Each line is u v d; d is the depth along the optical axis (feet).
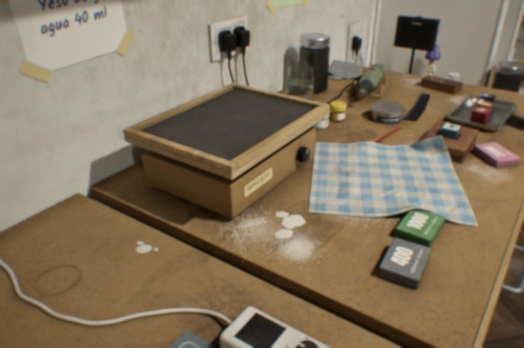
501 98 3.620
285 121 2.385
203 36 2.862
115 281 1.795
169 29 2.611
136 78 2.511
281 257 1.922
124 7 2.318
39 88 2.063
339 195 2.341
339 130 3.074
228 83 3.208
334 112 3.210
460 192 2.368
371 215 2.181
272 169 2.299
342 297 1.719
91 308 1.671
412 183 2.447
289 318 1.629
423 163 2.648
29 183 2.154
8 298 1.715
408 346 1.594
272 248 1.975
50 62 2.068
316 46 3.478
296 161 2.500
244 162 1.971
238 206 2.126
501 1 4.157
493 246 1.986
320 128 3.081
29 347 1.519
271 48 3.534
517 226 2.113
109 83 2.372
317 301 1.768
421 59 4.783
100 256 1.928
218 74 3.089
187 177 2.177
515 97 3.640
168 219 2.165
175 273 1.836
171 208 2.247
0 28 1.854
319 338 1.551
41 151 2.159
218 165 1.941
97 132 2.396
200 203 2.204
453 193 2.360
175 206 2.263
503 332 5.091
